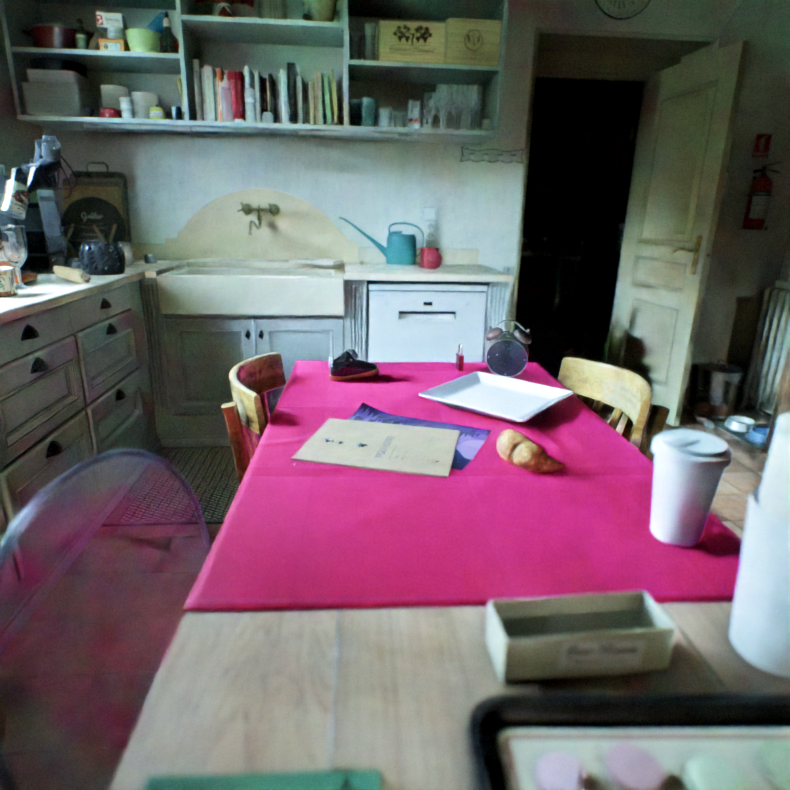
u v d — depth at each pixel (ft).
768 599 1.753
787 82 10.567
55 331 6.068
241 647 1.871
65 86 8.647
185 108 8.813
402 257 10.497
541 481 3.093
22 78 8.692
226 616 2.013
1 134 8.584
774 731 1.580
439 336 9.423
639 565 2.358
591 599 1.922
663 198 11.009
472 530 2.595
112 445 7.466
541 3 9.825
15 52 8.467
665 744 1.534
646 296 11.636
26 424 5.529
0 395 5.032
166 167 10.114
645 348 11.743
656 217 11.237
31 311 5.480
